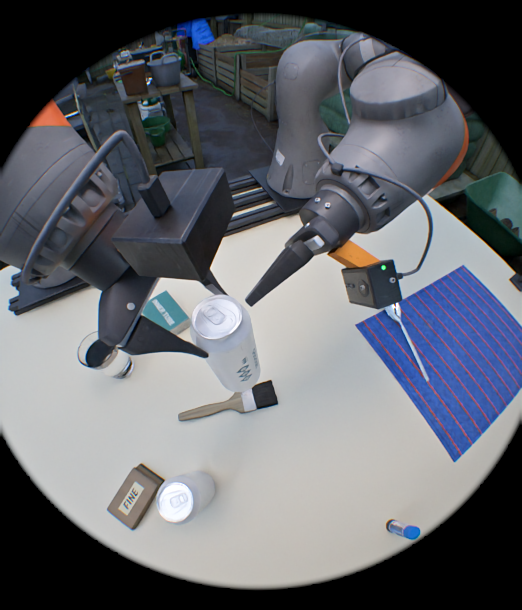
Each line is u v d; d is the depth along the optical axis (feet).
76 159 0.449
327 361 1.969
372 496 1.464
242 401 1.753
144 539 1.309
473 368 1.907
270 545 1.324
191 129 6.184
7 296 2.274
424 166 0.742
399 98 0.639
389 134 0.721
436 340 2.051
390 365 1.936
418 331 2.098
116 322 0.583
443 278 2.421
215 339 0.776
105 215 0.546
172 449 1.620
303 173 2.652
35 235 0.426
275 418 1.741
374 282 0.822
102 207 0.512
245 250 2.607
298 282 2.388
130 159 8.330
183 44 13.989
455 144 0.712
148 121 7.812
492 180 4.910
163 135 6.907
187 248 0.393
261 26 11.755
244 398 1.762
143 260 0.444
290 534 1.358
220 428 1.701
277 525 1.388
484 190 4.893
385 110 0.684
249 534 1.359
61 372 1.880
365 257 0.878
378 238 2.729
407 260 2.560
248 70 10.547
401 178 0.742
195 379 1.884
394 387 1.855
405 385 1.848
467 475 1.479
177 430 1.687
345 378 1.896
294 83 1.926
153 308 2.066
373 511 1.414
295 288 2.349
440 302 2.263
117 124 10.226
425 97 0.613
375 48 1.391
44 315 2.162
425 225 2.879
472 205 4.380
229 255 2.567
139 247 0.414
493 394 1.780
